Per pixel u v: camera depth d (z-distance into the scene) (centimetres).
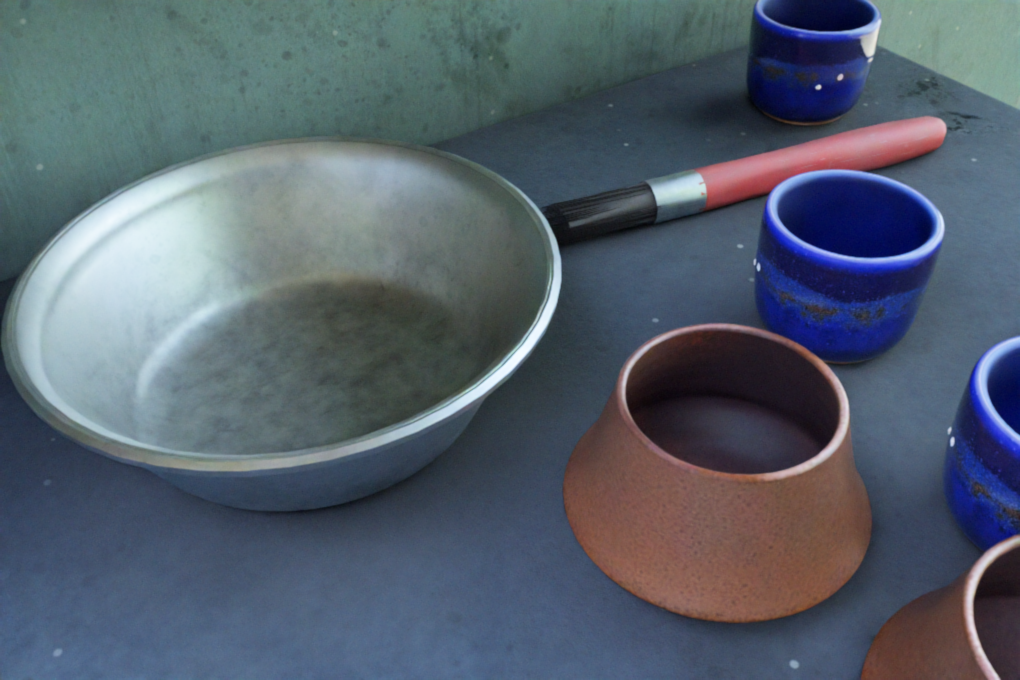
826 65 55.3
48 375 35.3
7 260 49.2
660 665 32.2
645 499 30.8
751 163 51.8
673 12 63.6
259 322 45.8
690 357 35.6
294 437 40.2
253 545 36.2
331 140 45.6
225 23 48.6
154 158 50.4
